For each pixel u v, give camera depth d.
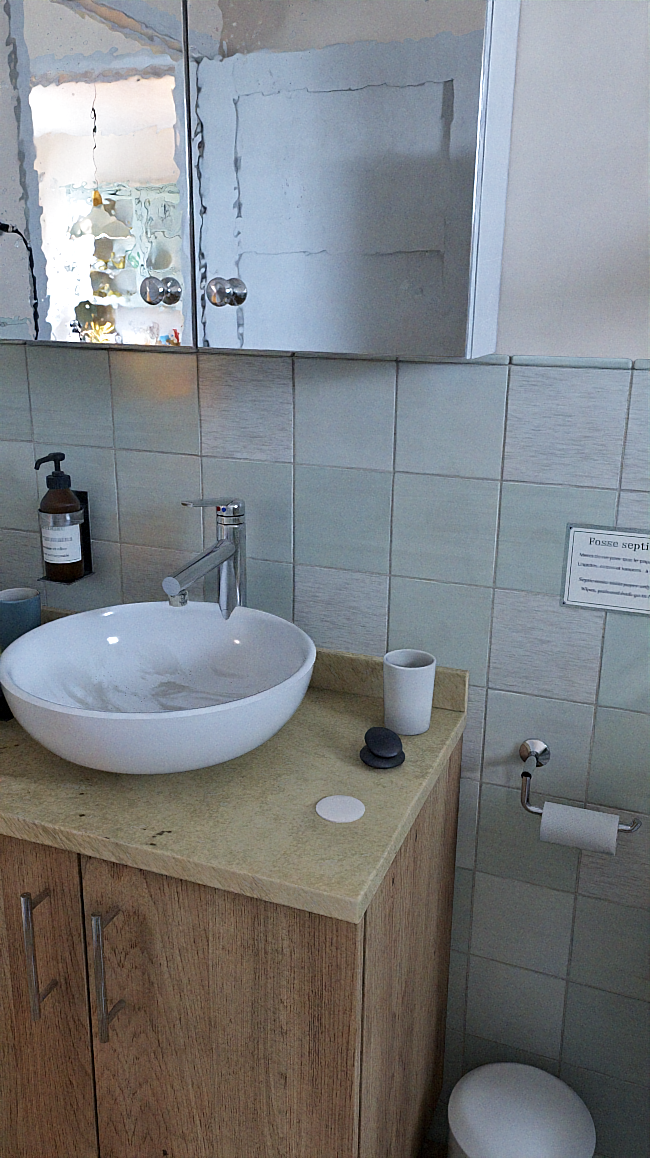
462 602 1.318
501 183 1.125
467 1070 1.537
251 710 1.060
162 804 1.097
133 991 1.107
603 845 1.236
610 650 1.262
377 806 1.098
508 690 1.330
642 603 1.225
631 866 1.337
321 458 1.335
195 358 1.363
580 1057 1.453
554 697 1.309
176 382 1.385
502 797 1.379
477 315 1.091
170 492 1.440
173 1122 1.142
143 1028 1.118
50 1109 1.218
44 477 1.517
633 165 1.107
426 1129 1.464
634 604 1.229
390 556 1.340
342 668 1.394
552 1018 1.453
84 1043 1.161
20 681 1.194
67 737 1.042
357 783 1.149
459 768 1.376
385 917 1.057
